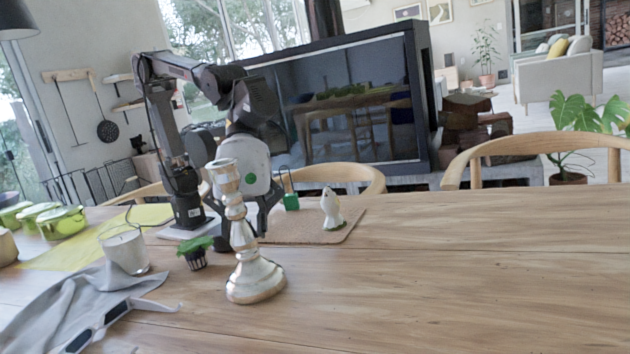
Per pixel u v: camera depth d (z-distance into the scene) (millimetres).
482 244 670
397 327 513
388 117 2334
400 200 940
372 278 637
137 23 4236
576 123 2089
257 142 690
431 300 553
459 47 8147
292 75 2489
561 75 4596
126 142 4019
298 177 1623
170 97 951
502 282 560
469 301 534
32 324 702
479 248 660
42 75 3296
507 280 562
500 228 711
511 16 7709
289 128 2623
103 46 3849
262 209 663
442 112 2561
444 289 571
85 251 1034
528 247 633
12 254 1059
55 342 638
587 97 5278
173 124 959
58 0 3476
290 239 838
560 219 699
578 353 418
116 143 3913
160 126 942
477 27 7900
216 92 695
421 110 2239
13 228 1403
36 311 747
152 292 741
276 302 625
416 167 2356
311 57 2400
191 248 781
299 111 2553
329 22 2503
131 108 3802
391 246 728
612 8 9973
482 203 830
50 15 3405
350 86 2364
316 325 550
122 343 600
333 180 1577
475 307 520
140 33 4264
